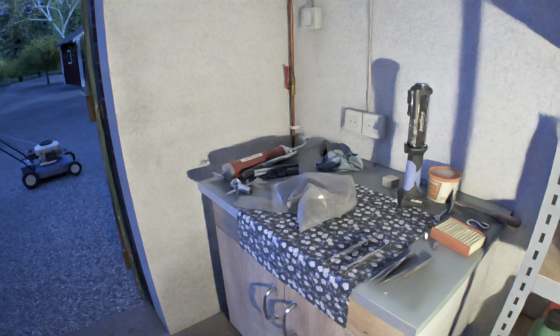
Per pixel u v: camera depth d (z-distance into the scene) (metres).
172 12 1.089
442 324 0.723
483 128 0.883
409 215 0.867
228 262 1.190
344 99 1.296
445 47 0.913
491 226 0.783
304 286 0.740
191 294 1.481
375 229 0.812
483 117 0.875
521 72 0.750
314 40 1.337
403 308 0.556
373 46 1.121
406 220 0.844
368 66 1.152
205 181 1.124
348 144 1.340
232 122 1.381
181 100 1.211
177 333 1.476
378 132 1.157
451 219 0.787
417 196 0.898
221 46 1.251
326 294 0.679
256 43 1.346
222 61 1.273
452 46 0.894
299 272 0.741
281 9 1.374
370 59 1.138
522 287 0.515
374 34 1.103
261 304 1.061
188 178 1.319
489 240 0.726
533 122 0.756
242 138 1.436
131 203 1.223
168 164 1.247
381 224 0.833
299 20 1.373
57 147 3.332
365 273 0.657
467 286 0.777
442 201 0.919
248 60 1.346
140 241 1.295
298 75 1.471
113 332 1.439
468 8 0.817
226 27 1.240
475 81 0.867
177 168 1.276
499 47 0.780
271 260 0.827
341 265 0.687
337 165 1.171
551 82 0.689
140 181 1.190
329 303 0.678
